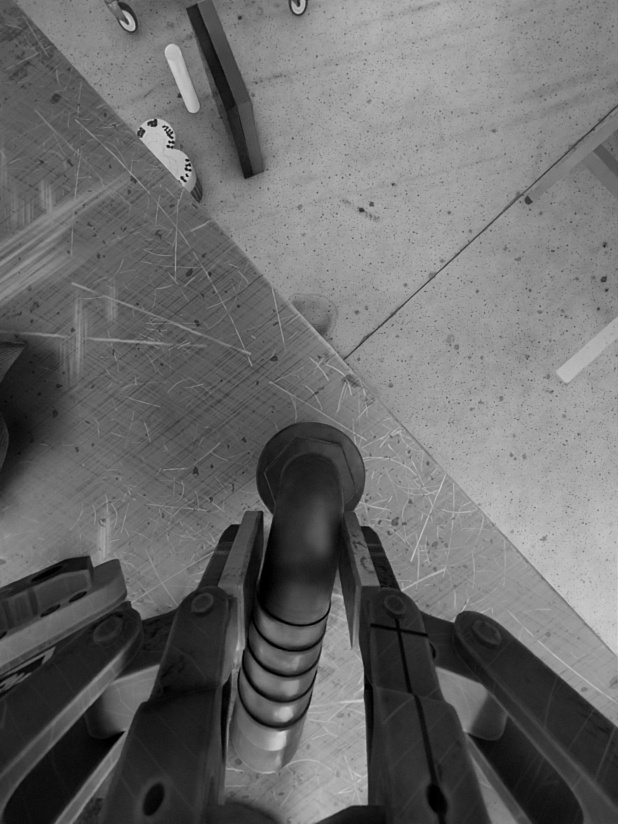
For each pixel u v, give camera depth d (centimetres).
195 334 15.7
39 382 15.8
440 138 98.9
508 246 99.7
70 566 7.3
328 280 100.5
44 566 16.1
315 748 16.2
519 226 99.5
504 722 5.6
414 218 99.7
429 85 98.4
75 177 15.5
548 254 99.6
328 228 100.0
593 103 98.2
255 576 9.1
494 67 98.1
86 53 99.0
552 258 99.7
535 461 101.6
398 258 100.1
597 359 100.5
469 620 6.2
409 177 99.3
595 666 16.0
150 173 15.4
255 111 99.1
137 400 15.8
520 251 99.7
